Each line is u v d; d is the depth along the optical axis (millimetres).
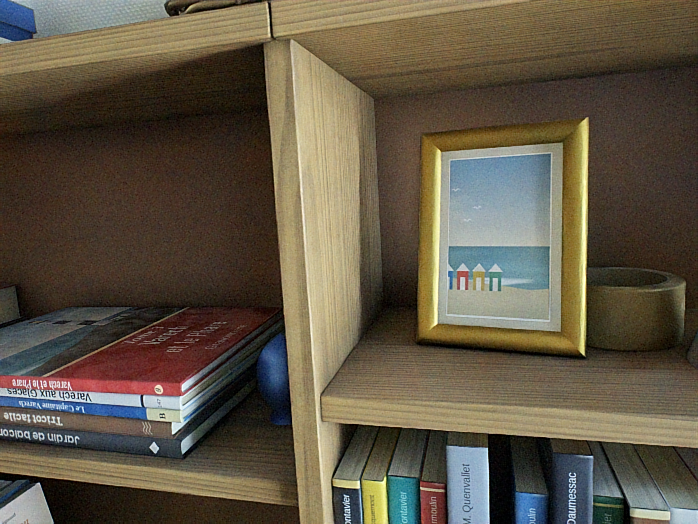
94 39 319
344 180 407
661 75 461
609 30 317
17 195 665
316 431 332
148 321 551
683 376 332
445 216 420
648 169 476
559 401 306
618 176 483
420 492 347
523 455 370
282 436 414
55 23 634
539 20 288
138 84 395
